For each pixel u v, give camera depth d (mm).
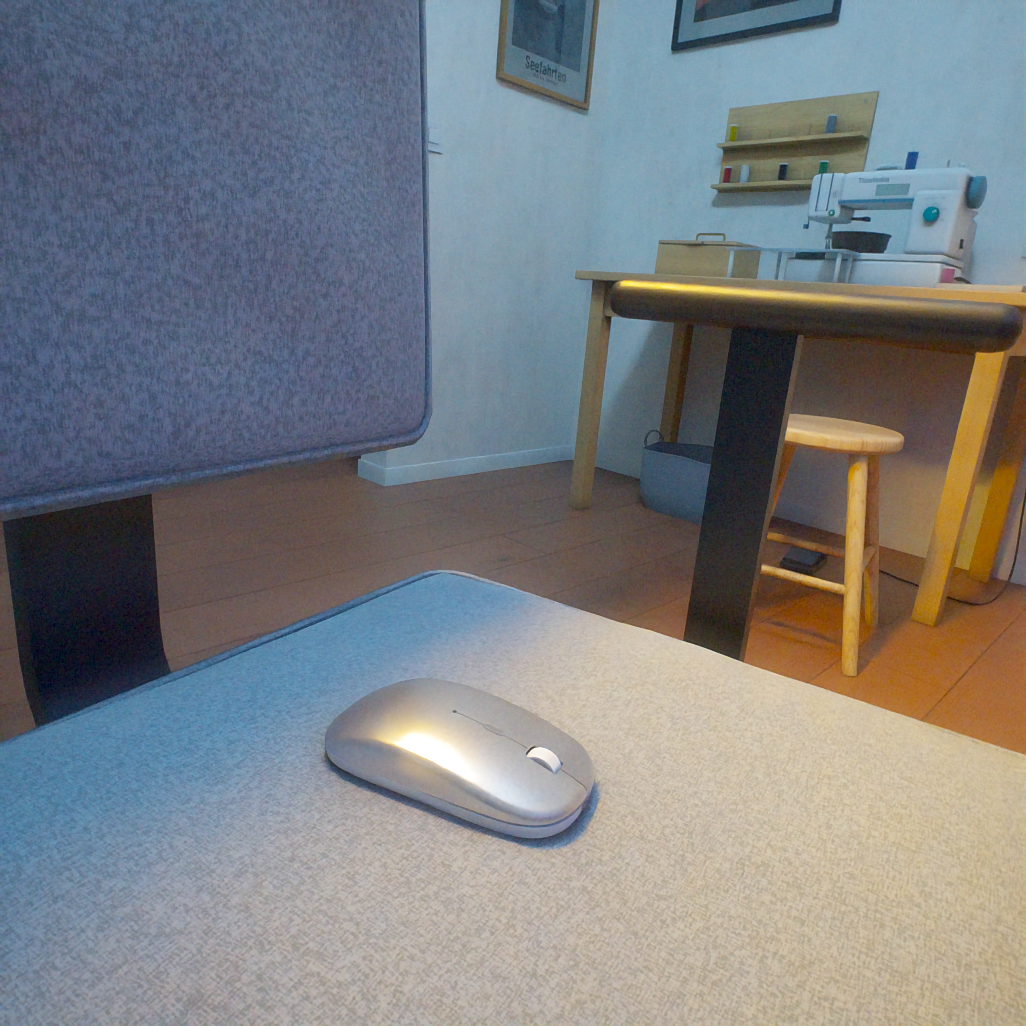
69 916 219
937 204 1756
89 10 298
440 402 2579
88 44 297
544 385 2938
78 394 313
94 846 246
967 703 1365
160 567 1666
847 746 338
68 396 310
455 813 273
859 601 1422
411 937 220
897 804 299
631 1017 209
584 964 222
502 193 2545
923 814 294
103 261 314
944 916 248
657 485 2421
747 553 479
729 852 272
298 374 408
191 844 251
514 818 263
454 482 2617
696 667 397
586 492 2410
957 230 1768
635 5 2651
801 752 331
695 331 2659
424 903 233
